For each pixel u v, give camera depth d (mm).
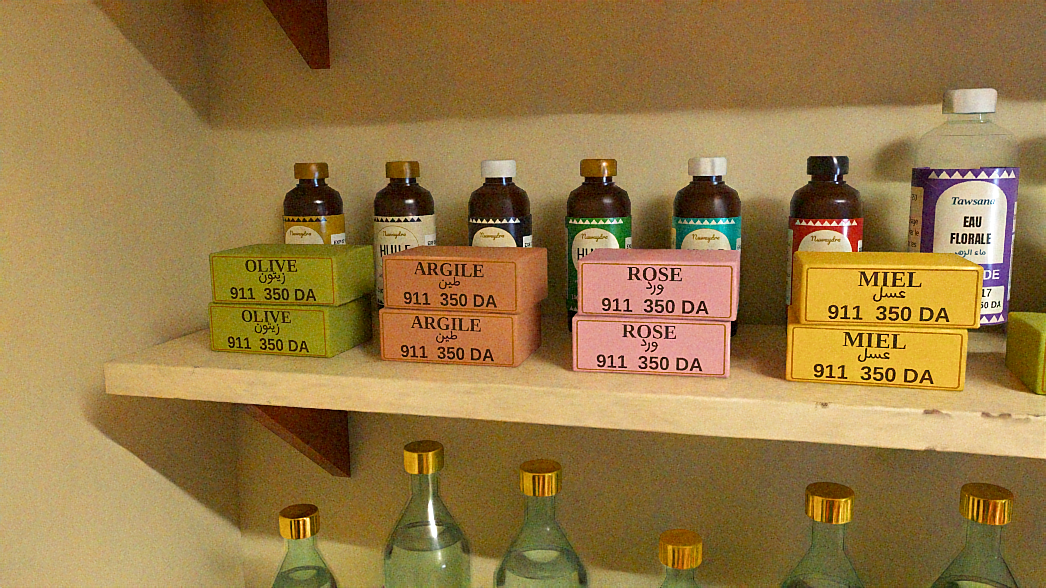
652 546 709
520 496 733
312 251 575
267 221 753
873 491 655
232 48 735
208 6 734
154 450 694
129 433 665
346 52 709
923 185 550
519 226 625
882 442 445
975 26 587
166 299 702
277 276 566
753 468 677
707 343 500
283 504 797
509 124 683
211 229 758
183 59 714
